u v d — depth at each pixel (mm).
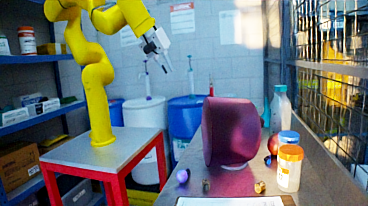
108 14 593
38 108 1286
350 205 347
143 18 597
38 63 1621
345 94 1651
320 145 521
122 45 2411
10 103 1374
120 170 657
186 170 637
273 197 477
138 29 604
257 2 1937
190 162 716
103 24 602
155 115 1915
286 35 1015
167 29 2233
